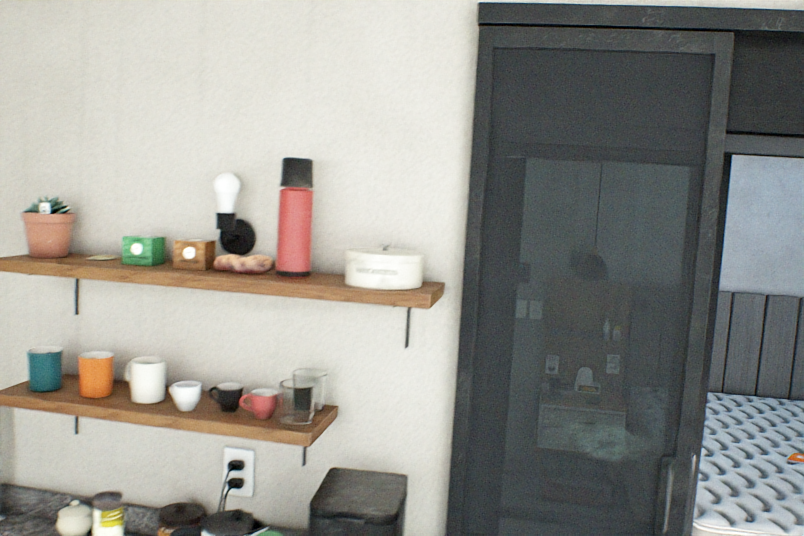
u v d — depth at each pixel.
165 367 1.737
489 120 1.617
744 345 4.491
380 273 1.529
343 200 1.739
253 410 1.650
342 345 1.774
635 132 1.565
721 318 4.508
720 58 1.511
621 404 1.647
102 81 1.825
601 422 1.637
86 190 1.861
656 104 1.572
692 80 1.552
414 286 1.566
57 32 1.835
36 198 1.891
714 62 1.515
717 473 3.154
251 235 1.775
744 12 1.486
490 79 1.603
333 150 1.732
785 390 4.476
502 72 1.602
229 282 1.574
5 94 1.879
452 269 1.707
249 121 1.763
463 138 1.673
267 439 1.593
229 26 1.750
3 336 1.950
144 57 1.798
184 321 1.845
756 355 4.489
